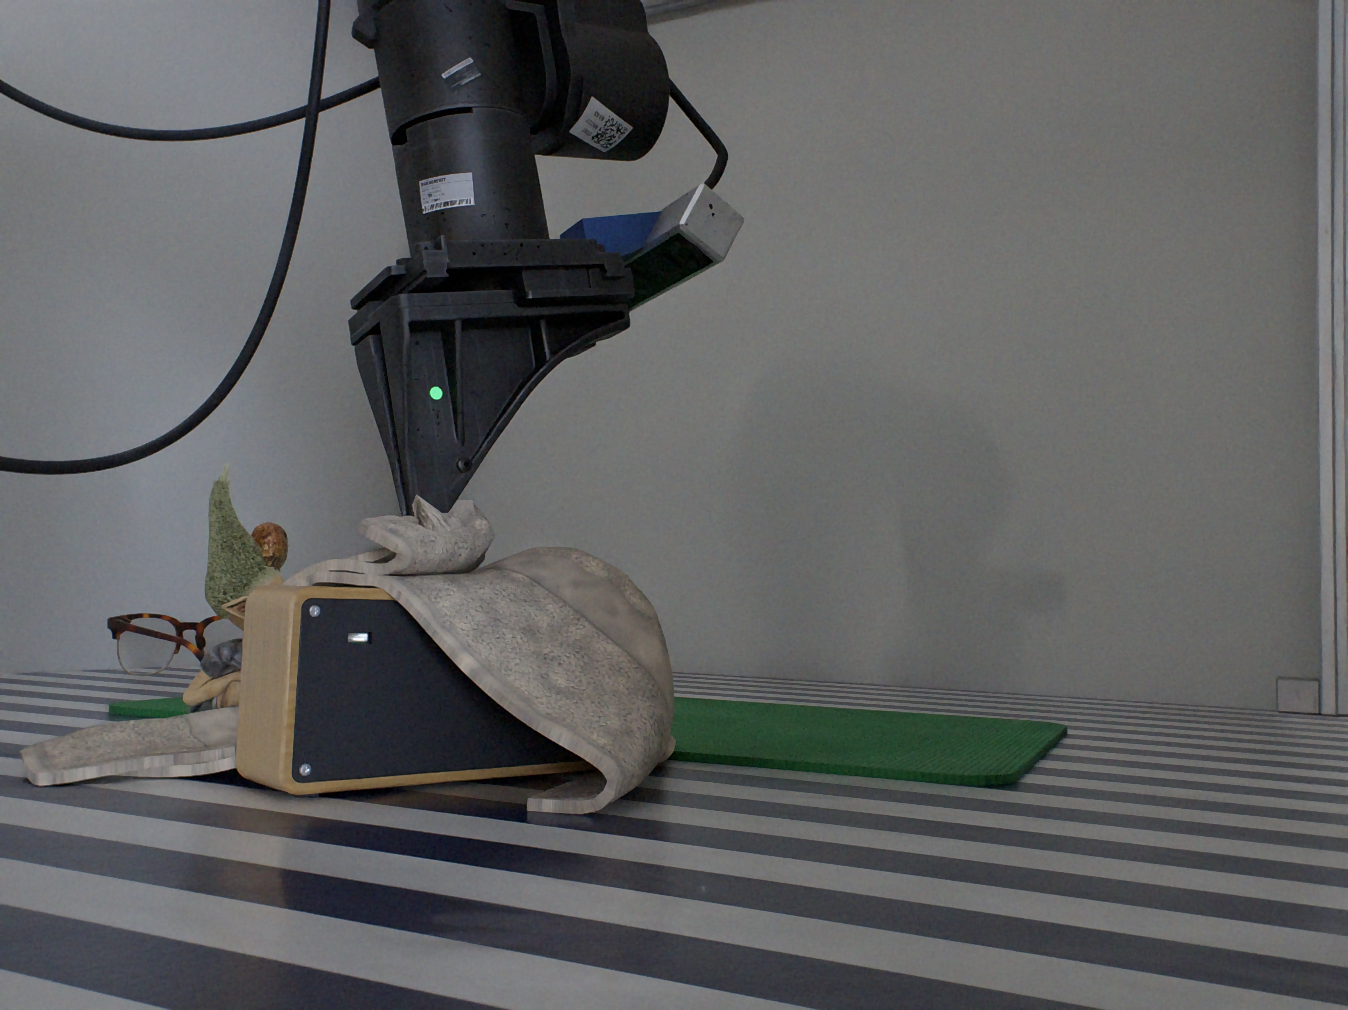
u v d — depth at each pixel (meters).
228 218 1.140
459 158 0.476
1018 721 0.749
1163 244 1.050
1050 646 1.064
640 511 1.261
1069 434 1.072
